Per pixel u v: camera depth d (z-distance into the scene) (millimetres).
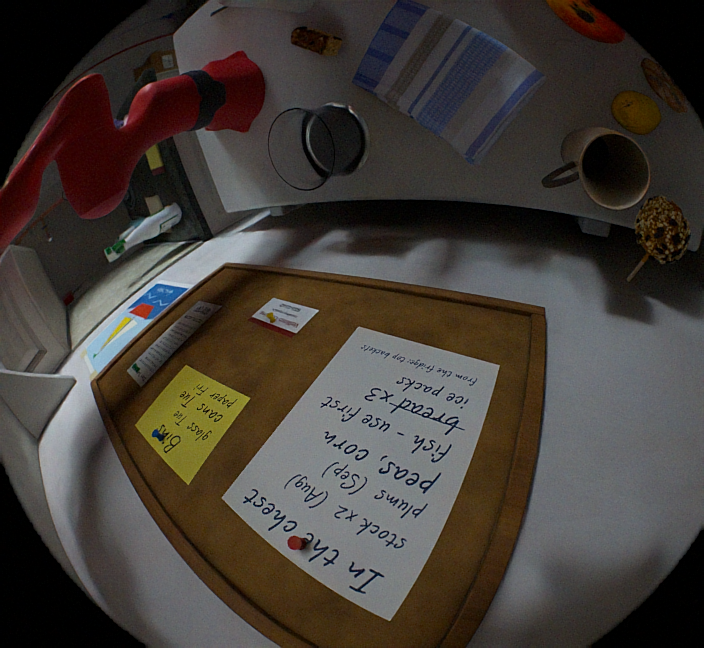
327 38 239
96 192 211
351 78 307
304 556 129
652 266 289
